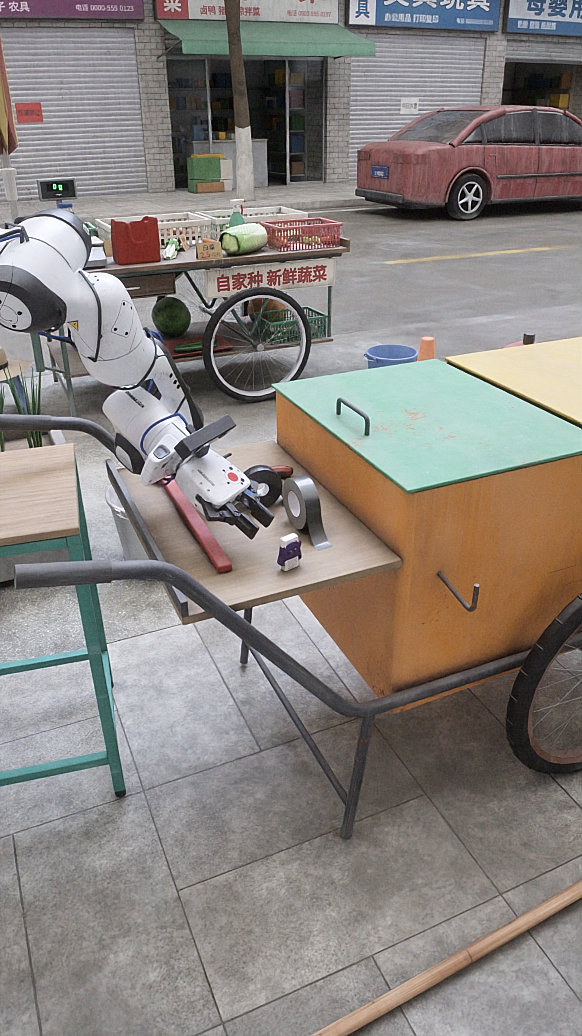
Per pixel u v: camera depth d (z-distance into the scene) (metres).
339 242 3.769
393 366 1.778
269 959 1.318
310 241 3.704
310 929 1.368
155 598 2.325
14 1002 1.251
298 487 1.318
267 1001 1.253
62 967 1.307
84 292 1.079
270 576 1.231
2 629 2.193
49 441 2.517
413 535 1.257
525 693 1.443
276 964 1.310
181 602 1.123
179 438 1.249
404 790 1.652
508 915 1.383
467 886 1.439
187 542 1.332
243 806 1.621
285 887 1.446
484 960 1.308
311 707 1.891
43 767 1.556
